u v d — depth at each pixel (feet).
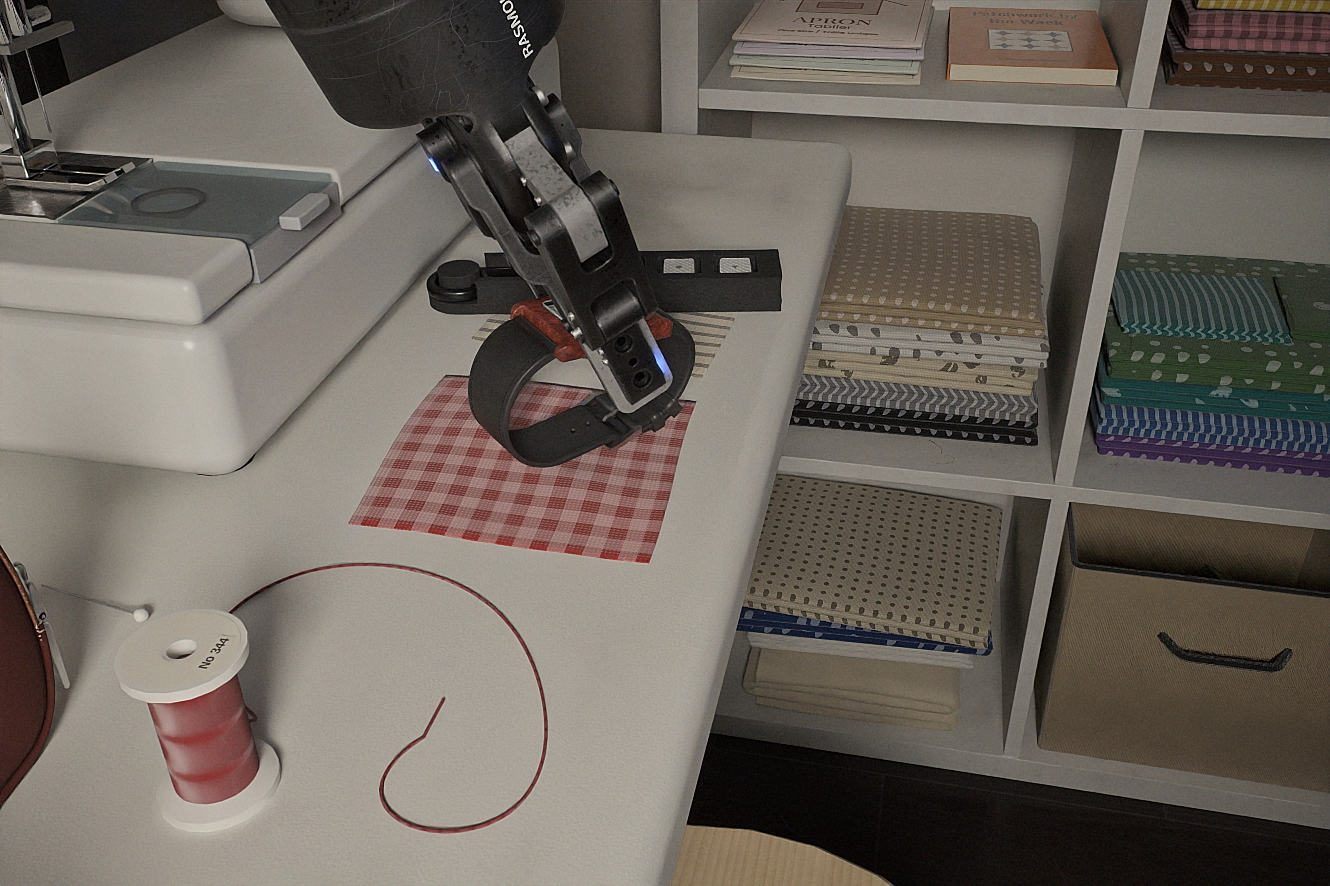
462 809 1.018
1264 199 3.982
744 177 2.274
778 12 3.421
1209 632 3.796
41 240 1.332
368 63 1.059
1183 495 3.542
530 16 1.086
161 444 1.356
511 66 1.086
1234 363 3.448
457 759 1.064
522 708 1.115
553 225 1.074
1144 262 4.017
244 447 1.375
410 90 1.073
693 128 3.262
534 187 1.105
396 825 1.005
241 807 1.009
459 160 1.181
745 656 4.614
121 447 1.372
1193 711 3.969
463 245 2.021
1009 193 4.148
